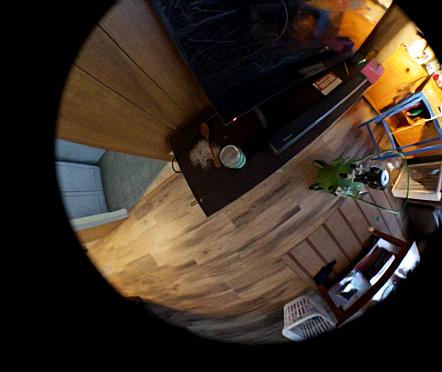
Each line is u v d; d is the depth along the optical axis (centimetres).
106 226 58.3
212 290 65.9
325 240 78.7
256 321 52.5
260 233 83.9
